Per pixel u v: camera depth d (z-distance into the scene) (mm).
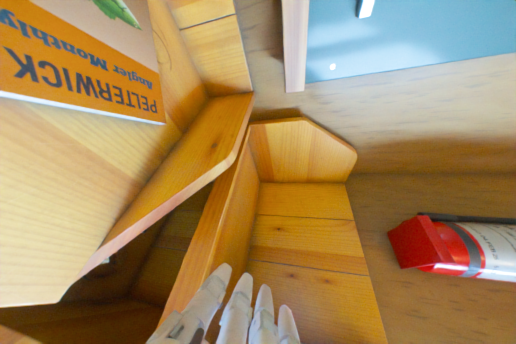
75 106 131
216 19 262
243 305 86
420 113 341
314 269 376
